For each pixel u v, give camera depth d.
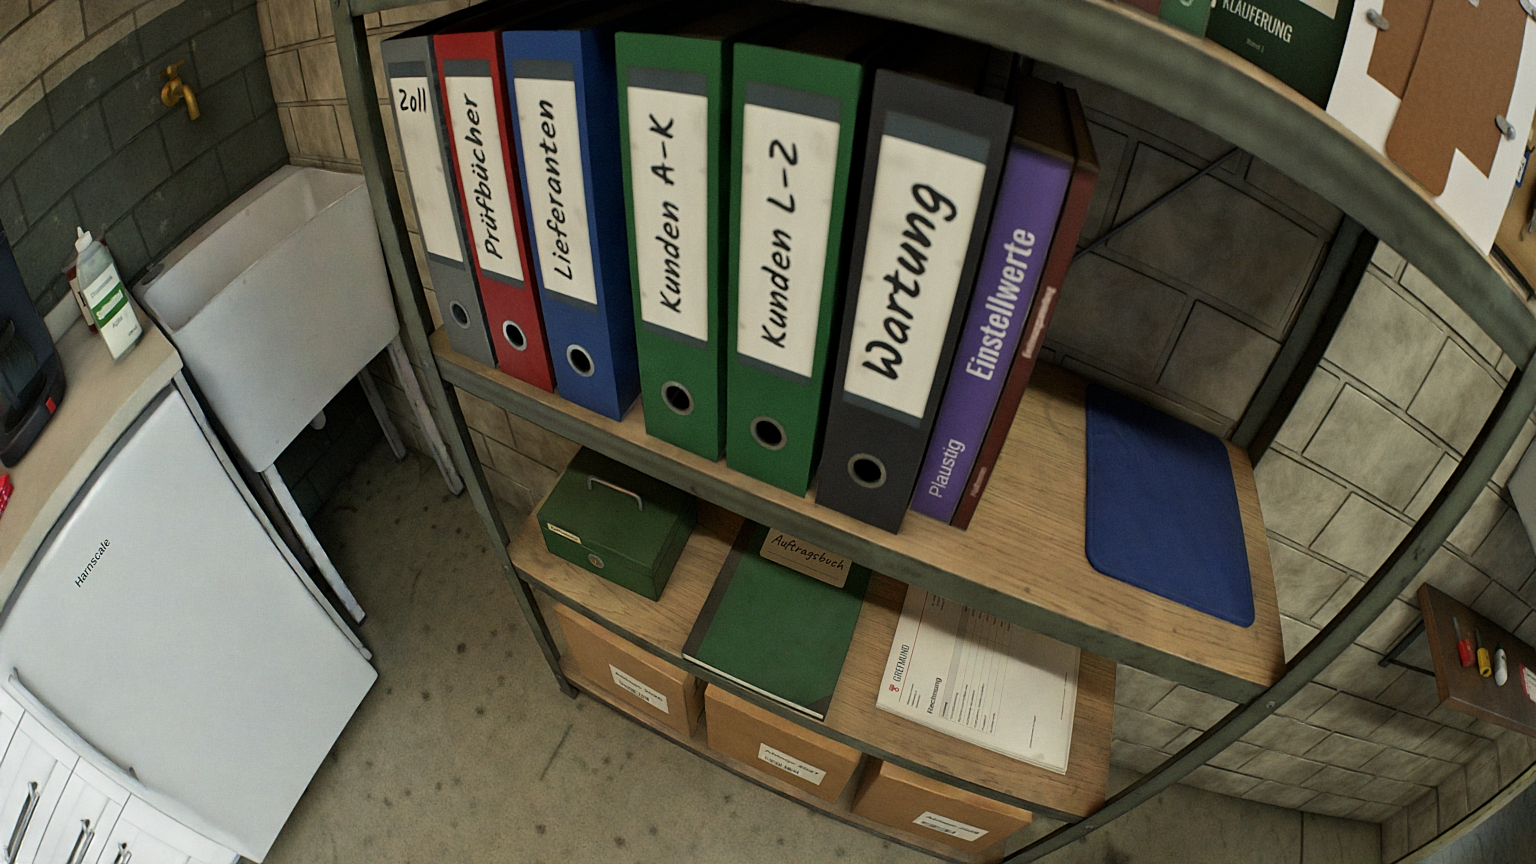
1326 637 0.316
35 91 0.342
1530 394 0.129
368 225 0.985
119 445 0.490
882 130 0.298
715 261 0.398
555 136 0.385
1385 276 0.380
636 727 1.182
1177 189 0.472
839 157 0.318
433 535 1.453
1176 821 1.008
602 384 0.529
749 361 0.439
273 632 0.822
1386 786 0.748
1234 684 0.395
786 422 0.461
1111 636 0.427
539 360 0.550
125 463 0.491
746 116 0.325
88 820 0.381
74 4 0.352
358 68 0.392
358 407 1.544
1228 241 0.473
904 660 0.806
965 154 0.286
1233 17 0.300
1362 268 0.370
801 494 0.504
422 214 0.497
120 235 0.678
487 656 1.252
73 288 0.503
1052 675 0.786
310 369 0.951
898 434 0.421
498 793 1.049
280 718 0.848
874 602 0.873
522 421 1.244
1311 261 0.431
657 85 0.333
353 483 1.539
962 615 0.855
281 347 0.865
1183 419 0.613
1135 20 0.196
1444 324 0.347
